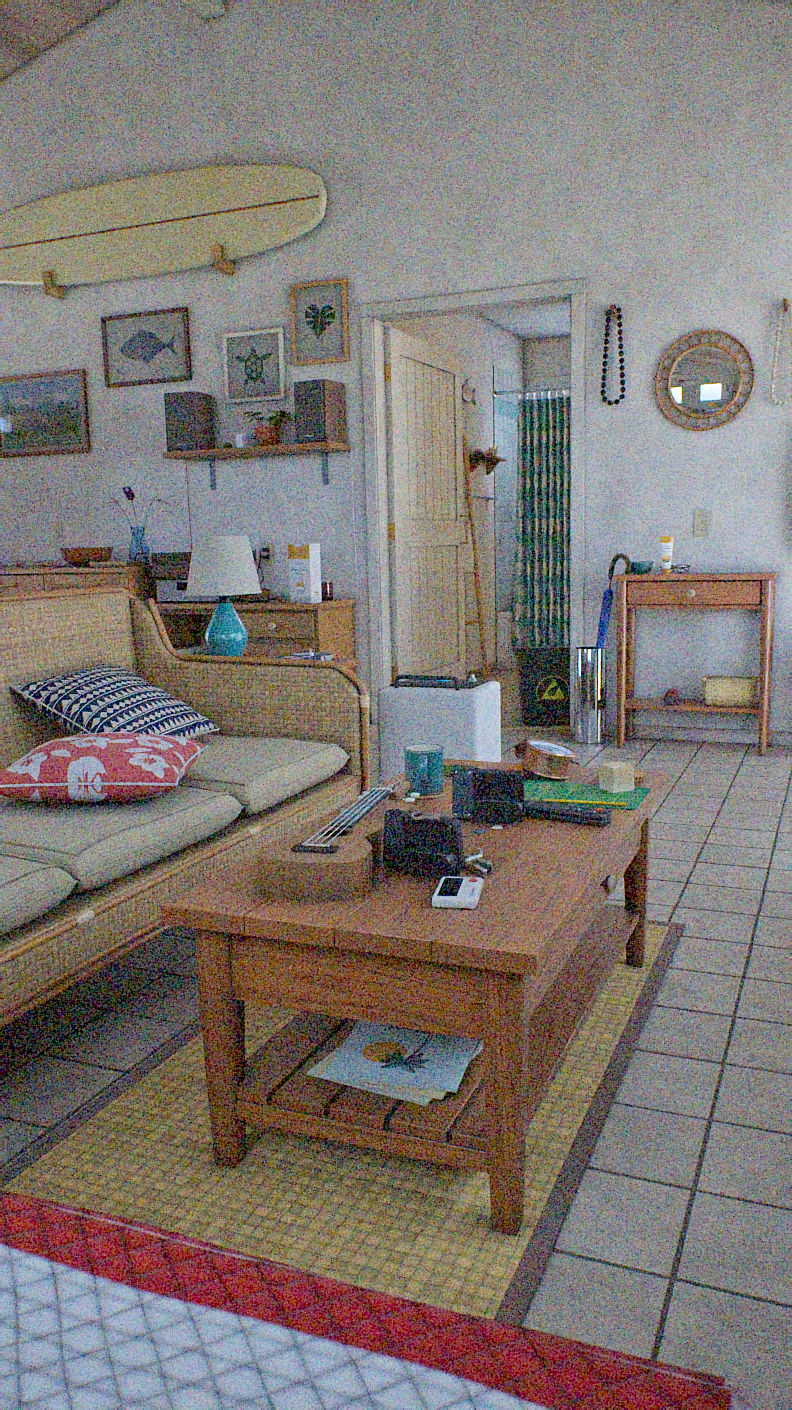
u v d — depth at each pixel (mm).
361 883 1564
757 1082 1861
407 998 1474
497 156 4895
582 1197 1550
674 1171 1607
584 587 5045
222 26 5317
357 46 5068
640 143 4650
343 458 5422
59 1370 662
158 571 5458
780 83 4406
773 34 4389
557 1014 1839
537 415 7310
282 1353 667
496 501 7594
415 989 1467
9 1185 1601
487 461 7338
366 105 5095
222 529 5760
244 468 5651
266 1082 1631
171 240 5505
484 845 1814
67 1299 721
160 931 2149
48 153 5821
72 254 5749
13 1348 681
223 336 5552
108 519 6038
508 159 4878
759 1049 1979
